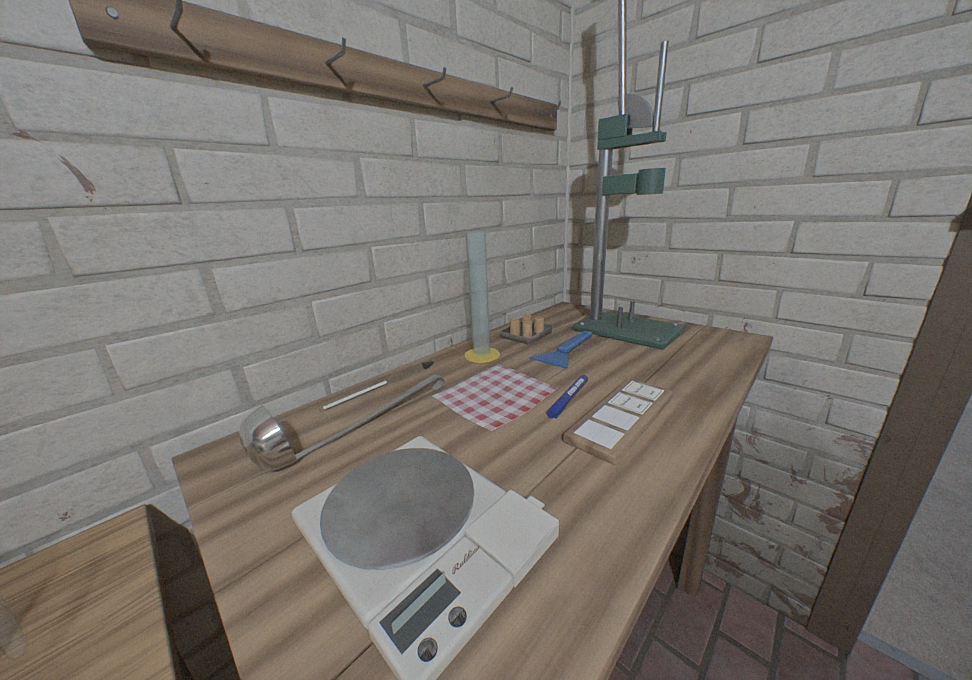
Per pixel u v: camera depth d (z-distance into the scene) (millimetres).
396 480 393
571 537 347
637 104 725
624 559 323
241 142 491
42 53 362
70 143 385
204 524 382
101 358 436
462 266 836
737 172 790
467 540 327
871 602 831
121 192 419
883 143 638
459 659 258
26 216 375
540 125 902
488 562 306
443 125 718
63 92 375
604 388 616
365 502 366
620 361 715
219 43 440
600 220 835
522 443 486
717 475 892
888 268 674
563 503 386
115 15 376
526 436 500
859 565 827
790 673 865
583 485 409
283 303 572
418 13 636
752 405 896
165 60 423
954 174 597
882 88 623
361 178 623
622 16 700
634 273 1007
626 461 443
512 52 811
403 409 582
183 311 482
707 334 829
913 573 1072
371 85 582
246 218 512
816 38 658
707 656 906
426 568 306
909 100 606
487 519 343
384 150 641
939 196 611
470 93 727
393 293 712
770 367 845
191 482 444
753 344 763
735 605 1014
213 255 493
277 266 553
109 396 448
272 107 508
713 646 925
